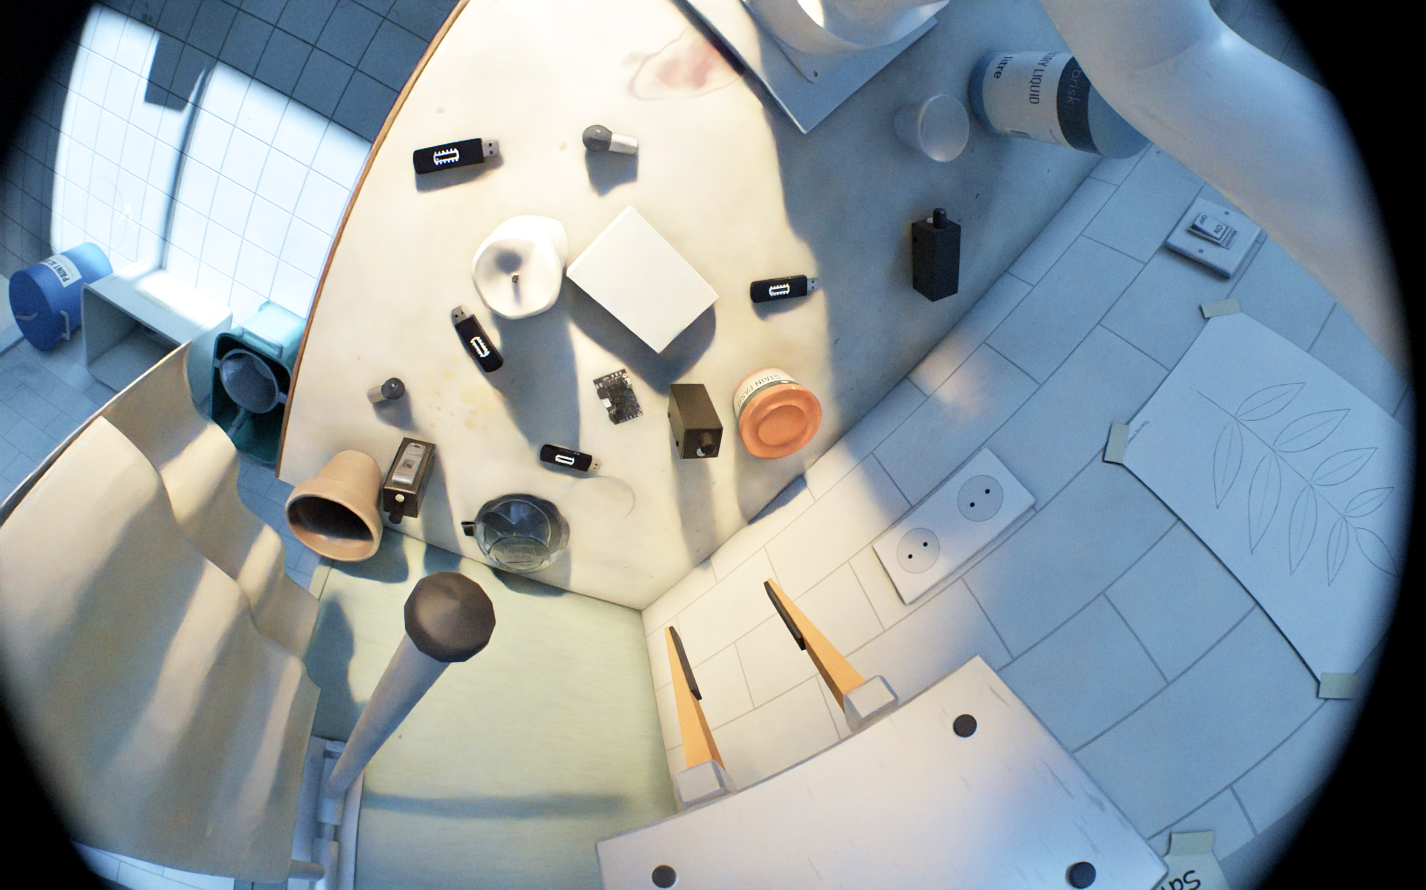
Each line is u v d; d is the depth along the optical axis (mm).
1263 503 172
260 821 142
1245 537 178
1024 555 340
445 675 443
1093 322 353
